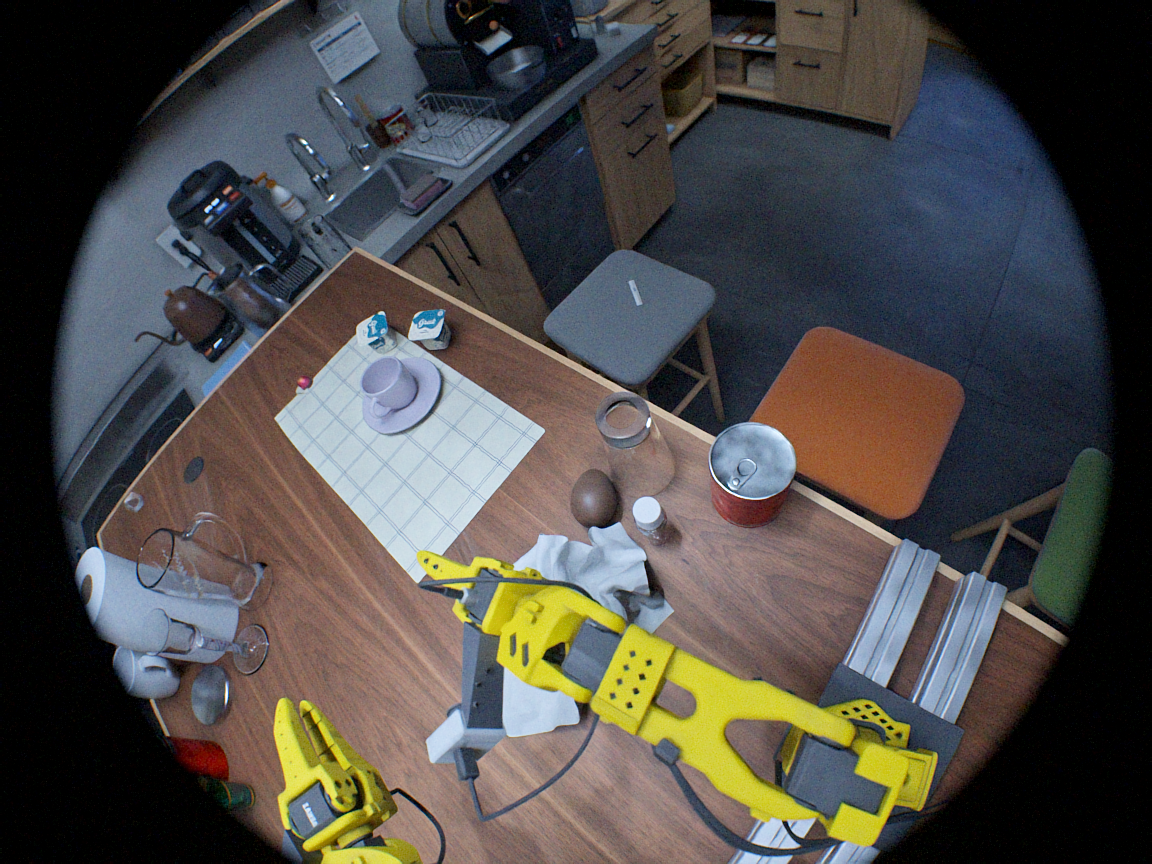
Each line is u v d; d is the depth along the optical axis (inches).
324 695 22.65
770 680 18.35
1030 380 55.77
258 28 43.74
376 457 29.40
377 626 23.87
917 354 62.14
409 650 22.81
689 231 85.10
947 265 67.67
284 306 43.78
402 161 56.72
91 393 47.67
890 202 76.71
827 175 83.69
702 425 65.55
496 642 11.66
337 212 56.30
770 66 91.92
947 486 52.98
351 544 26.77
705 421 65.73
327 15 48.70
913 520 52.34
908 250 70.89
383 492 27.93
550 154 59.48
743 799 8.22
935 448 30.99
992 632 15.55
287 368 36.53
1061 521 26.34
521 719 19.76
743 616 19.85
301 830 8.75
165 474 34.71
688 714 18.52
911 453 31.15
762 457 18.81
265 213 47.56
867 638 16.81
